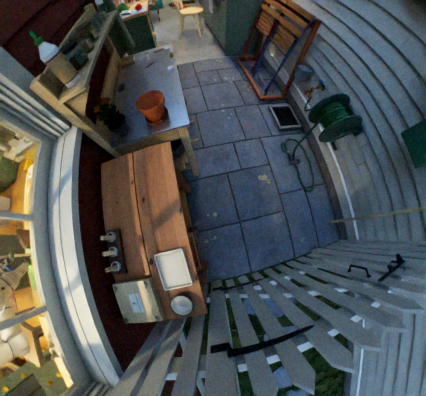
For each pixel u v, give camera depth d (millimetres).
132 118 687
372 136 725
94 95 628
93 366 301
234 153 1455
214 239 1332
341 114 734
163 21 2061
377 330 738
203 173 1426
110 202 617
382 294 347
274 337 412
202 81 1630
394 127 538
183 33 1901
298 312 507
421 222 479
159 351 438
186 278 559
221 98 1575
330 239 1305
